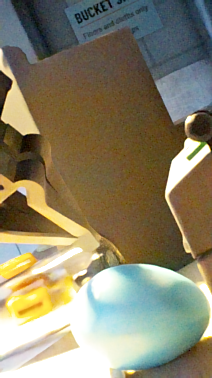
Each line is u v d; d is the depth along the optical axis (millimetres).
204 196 320
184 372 365
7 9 2028
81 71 576
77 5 2503
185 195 321
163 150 596
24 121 581
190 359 379
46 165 390
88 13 2503
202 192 320
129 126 587
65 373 455
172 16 2494
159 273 381
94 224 569
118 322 363
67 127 568
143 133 591
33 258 689
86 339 374
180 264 592
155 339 364
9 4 2026
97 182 573
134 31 2499
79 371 446
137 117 590
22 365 523
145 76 596
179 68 2509
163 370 381
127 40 593
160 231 589
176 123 627
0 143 380
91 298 375
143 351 366
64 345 524
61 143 565
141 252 582
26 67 559
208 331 410
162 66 2512
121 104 586
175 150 600
